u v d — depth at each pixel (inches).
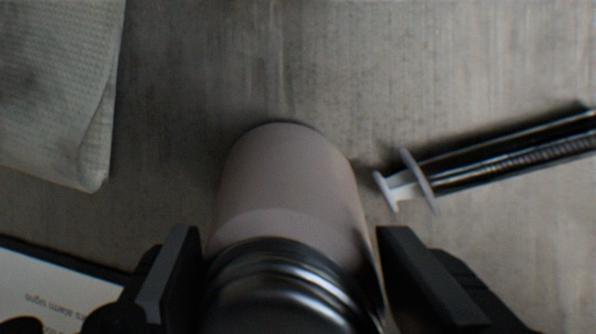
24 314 8.88
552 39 5.42
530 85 5.52
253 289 2.91
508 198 5.65
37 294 8.72
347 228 3.77
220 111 7.21
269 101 6.88
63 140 7.17
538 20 5.47
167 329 2.79
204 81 7.31
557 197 5.45
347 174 5.42
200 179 7.40
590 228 5.33
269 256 3.15
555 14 5.40
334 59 6.47
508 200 5.65
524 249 5.60
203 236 7.41
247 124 7.03
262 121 6.93
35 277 8.73
